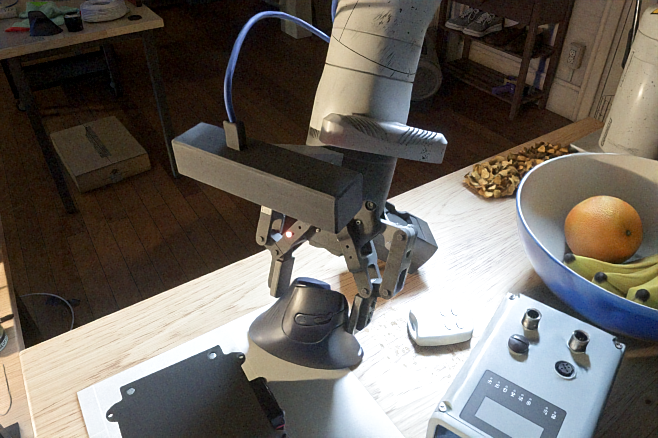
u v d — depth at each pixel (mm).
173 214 2124
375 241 510
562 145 769
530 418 305
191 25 4201
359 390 433
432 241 530
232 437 345
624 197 566
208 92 3108
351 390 433
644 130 661
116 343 476
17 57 1713
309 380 442
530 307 377
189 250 1942
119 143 2416
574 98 2723
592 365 335
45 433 403
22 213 2138
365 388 437
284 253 440
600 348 346
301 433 402
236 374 385
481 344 352
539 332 358
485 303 514
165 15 4451
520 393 319
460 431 299
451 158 2466
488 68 3131
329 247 417
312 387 436
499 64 3079
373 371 451
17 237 2010
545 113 2854
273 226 465
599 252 501
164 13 4502
